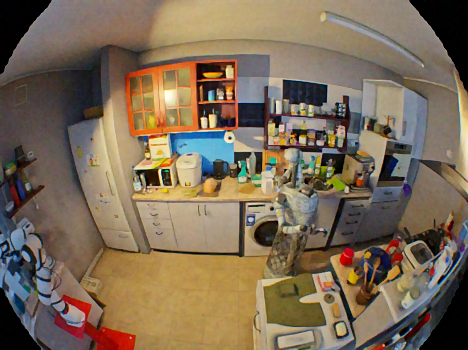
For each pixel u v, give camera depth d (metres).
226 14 1.055
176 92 1.743
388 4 0.312
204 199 1.961
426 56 0.577
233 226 2.131
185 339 1.330
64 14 0.342
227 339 1.353
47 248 1.220
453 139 0.906
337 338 0.627
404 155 1.593
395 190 1.878
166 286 1.914
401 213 2.065
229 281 2.017
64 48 0.806
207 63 1.682
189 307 1.683
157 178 2.087
